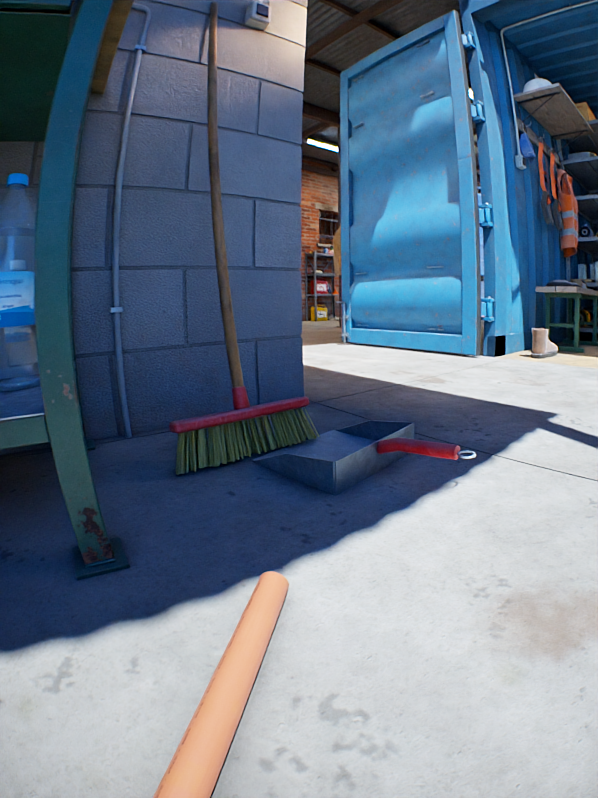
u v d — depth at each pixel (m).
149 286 0.833
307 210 6.955
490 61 1.947
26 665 0.175
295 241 1.101
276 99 0.994
